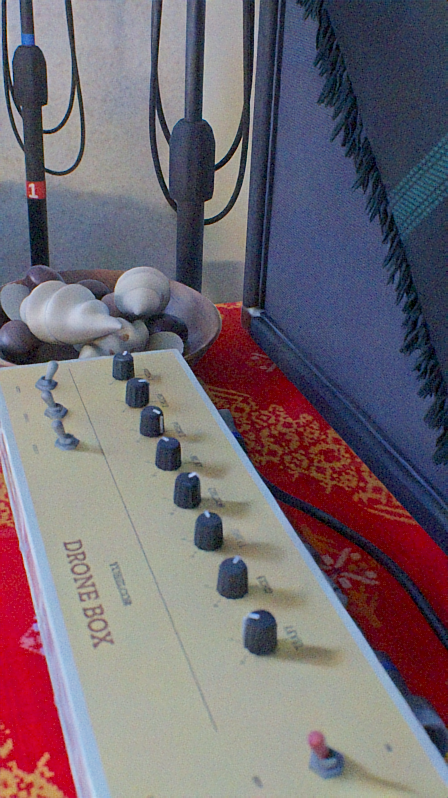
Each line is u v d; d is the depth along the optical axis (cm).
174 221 157.6
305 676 33.4
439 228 41.0
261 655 34.2
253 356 66.2
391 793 29.2
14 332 60.7
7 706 37.5
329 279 55.0
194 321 66.5
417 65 41.1
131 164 150.1
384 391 50.6
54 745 35.9
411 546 47.8
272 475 53.0
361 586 44.9
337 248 53.5
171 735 30.8
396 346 48.7
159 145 150.2
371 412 52.4
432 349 42.8
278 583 37.7
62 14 135.5
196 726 31.2
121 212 153.5
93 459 45.1
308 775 29.7
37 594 40.3
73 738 33.2
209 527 38.7
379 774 29.8
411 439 48.6
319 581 38.0
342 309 53.9
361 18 44.6
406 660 40.7
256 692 32.6
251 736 30.9
